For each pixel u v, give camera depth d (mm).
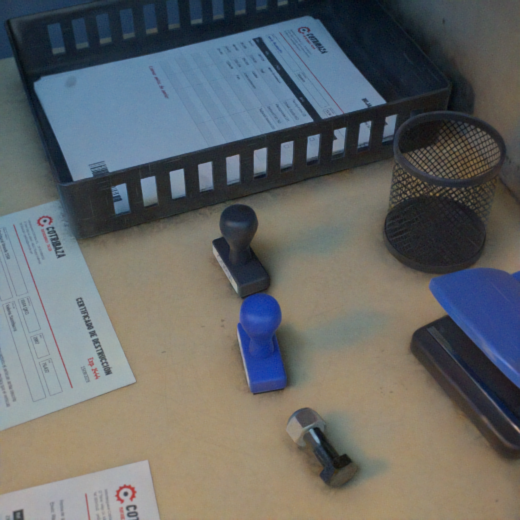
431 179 635
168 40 920
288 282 698
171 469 586
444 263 706
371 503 568
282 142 734
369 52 898
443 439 599
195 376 638
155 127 821
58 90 862
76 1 946
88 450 597
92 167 783
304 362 645
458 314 579
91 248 727
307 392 627
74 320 675
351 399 622
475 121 680
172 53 903
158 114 834
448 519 559
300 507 566
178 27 918
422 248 687
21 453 596
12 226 745
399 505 566
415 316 673
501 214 747
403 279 699
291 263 712
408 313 675
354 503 568
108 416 615
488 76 760
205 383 633
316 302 684
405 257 702
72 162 788
